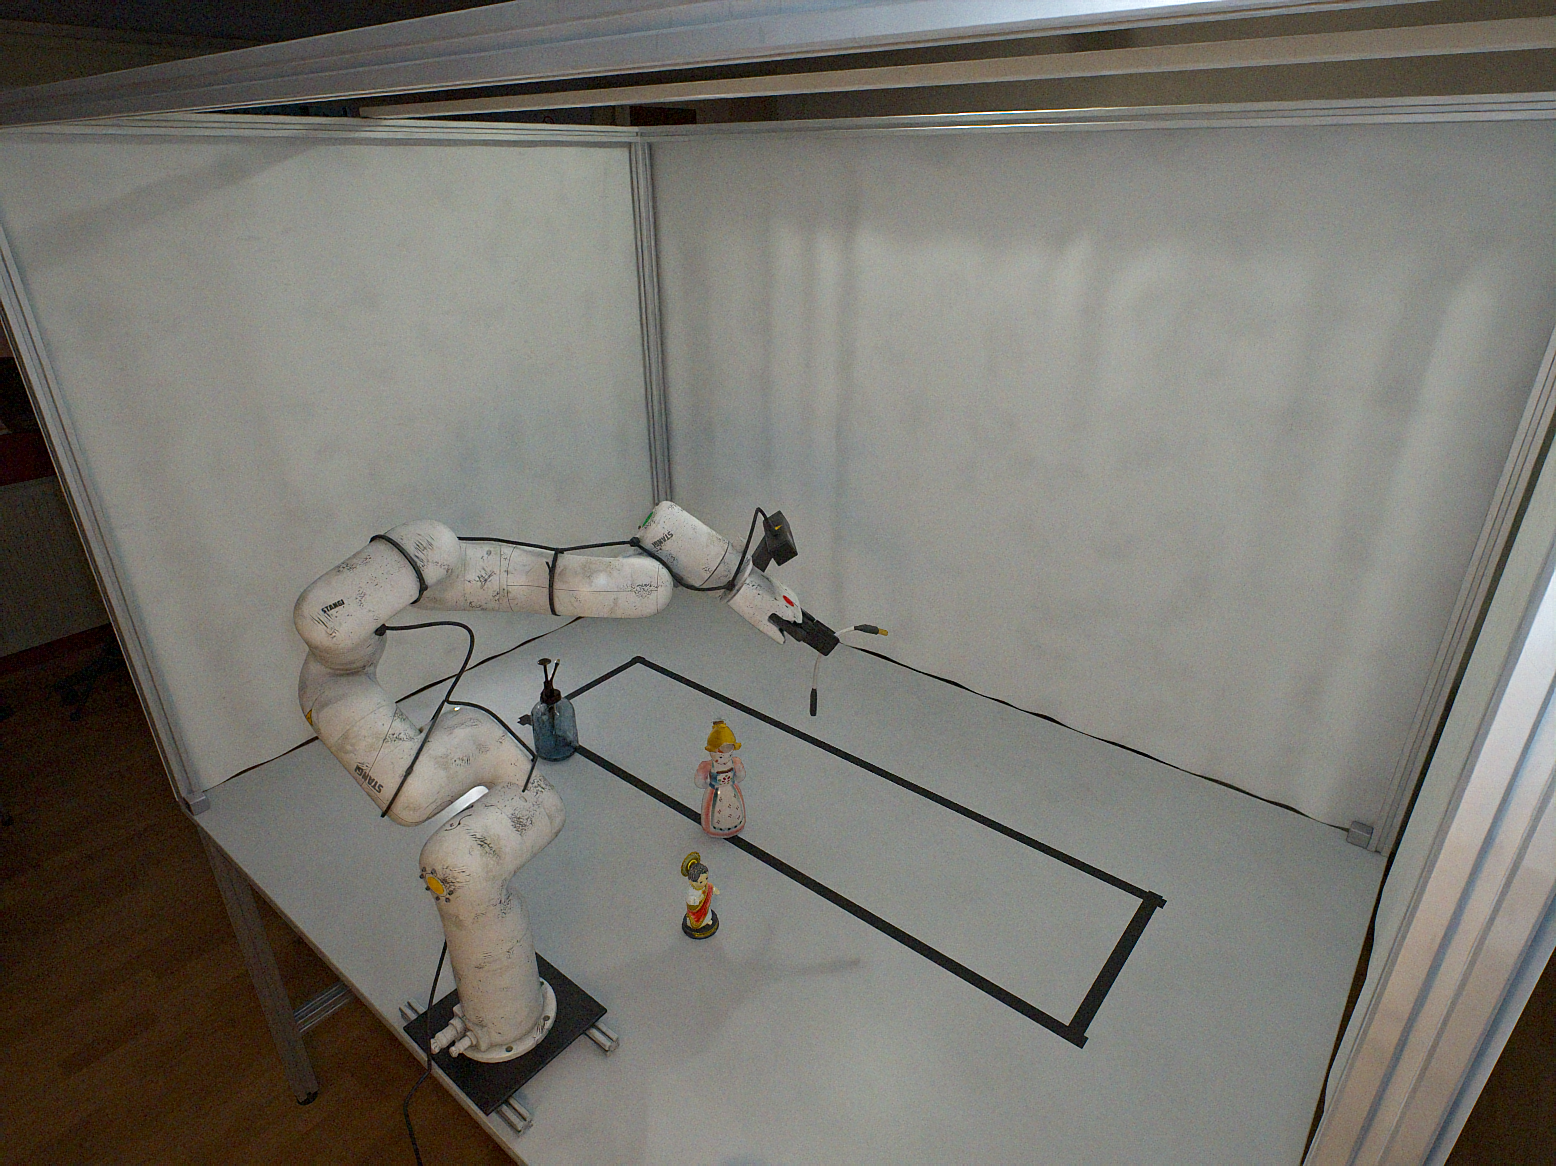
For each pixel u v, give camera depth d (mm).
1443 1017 302
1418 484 1252
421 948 1264
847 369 1798
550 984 1176
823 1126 1028
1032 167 1441
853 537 1931
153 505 1413
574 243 1878
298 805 1548
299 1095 1855
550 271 1858
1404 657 1340
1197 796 1556
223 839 1471
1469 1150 1780
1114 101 2385
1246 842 1451
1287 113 1183
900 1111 1044
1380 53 650
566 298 1904
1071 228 1434
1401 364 1222
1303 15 2079
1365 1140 341
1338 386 1277
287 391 1516
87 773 2909
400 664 1834
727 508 2151
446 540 1028
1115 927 1292
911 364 1706
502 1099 1032
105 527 1337
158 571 1441
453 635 1909
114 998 2123
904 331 1693
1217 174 1282
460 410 1778
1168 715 1610
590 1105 1053
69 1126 1841
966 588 1803
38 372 1233
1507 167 1089
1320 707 1444
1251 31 2150
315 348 1538
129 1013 2085
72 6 2681
